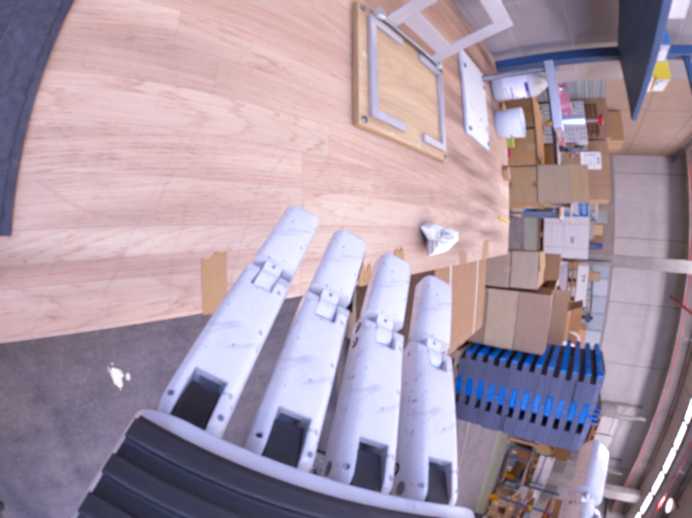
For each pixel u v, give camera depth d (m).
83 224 0.177
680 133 5.117
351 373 0.082
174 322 1.054
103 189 0.186
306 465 0.056
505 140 0.971
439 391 0.085
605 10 0.501
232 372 0.063
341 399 0.079
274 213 0.305
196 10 0.212
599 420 8.555
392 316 0.099
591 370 2.259
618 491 6.929
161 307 0.227
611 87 4.385
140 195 0.208
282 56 0.290
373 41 0.371
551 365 2.293
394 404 0.075
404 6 0.356
